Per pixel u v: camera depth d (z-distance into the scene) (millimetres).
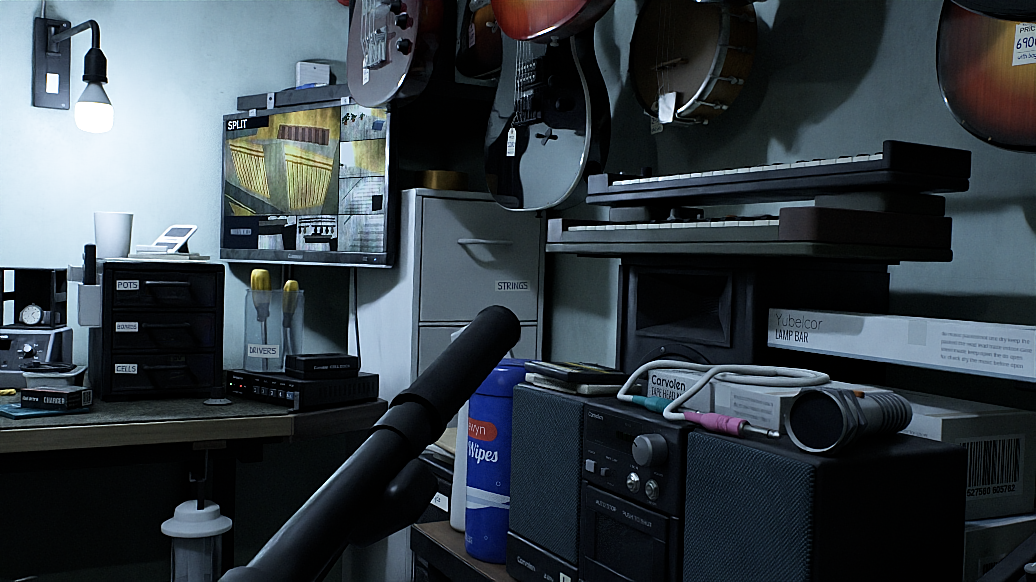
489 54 1818
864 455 604
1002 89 853
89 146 1891
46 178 1856
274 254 1880
